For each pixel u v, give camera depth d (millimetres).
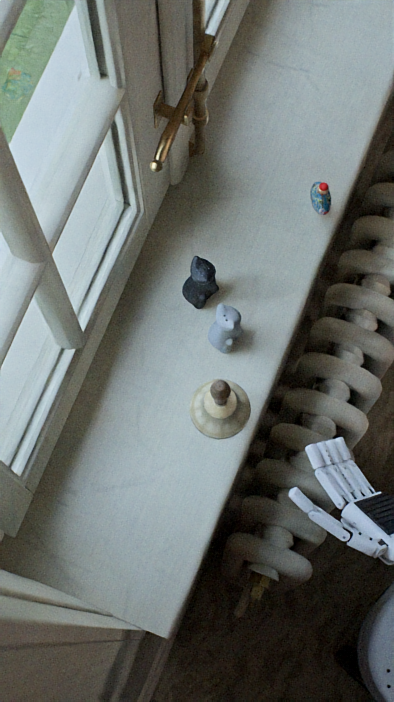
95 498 1601
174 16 1228
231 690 2435
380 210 1958
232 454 1610
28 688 608
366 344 1837
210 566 2492
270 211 1687
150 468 1608
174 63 1319
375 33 1745
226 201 1691
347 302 1861
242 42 1746
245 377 1634
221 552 2498
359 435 1852
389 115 2710
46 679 671
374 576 2480
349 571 2484
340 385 1828
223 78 1734
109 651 1068
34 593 815
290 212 1686
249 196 1692
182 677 2443
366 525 1410
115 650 1140
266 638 2457
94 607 1326
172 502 1598
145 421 1623
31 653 568
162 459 1611
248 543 1776
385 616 2095
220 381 1471
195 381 1634
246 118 1719
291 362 2586
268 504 1787
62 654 702
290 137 1711
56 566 1582
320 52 1740
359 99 1722
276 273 1666
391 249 1872
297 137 1711
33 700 650
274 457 1964
